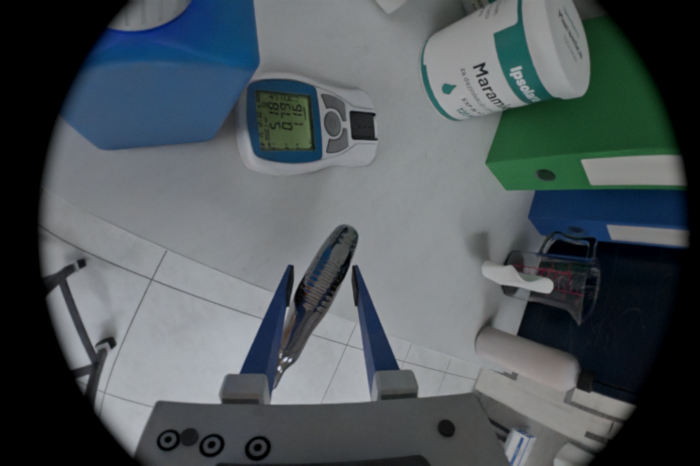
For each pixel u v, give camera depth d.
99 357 0.695
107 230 0.817
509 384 1.928
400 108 0.310
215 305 1.028
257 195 0.230
